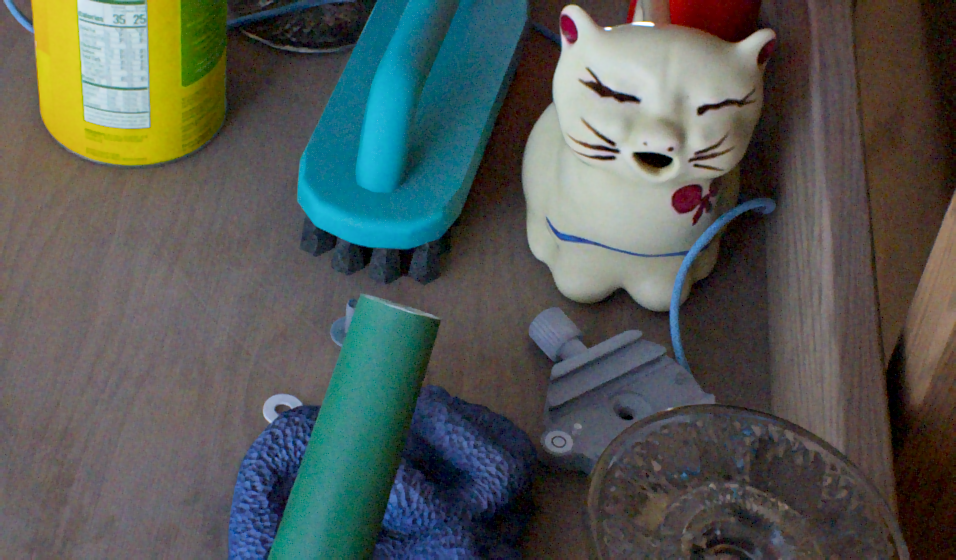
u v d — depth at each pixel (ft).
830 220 2.217
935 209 3.222
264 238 2.514
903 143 3.513
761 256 2.590
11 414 2.274
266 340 2.395
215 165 2.597
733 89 2.277
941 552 2.227
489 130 2.528
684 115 2.272
